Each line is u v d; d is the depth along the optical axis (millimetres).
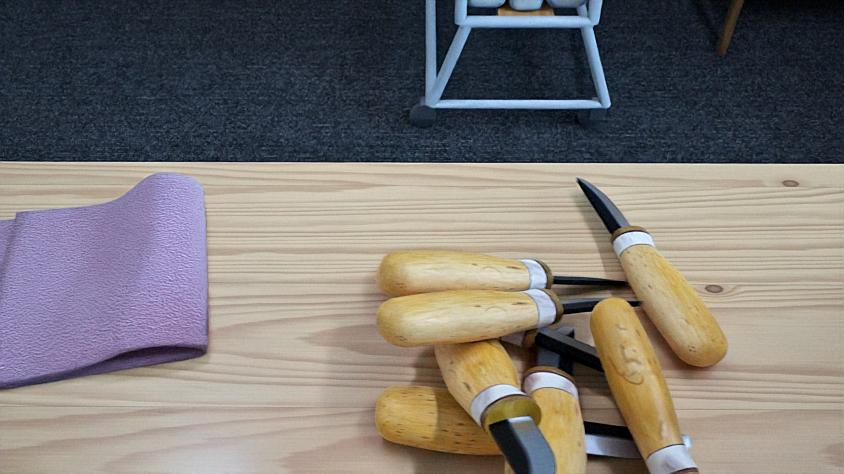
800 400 461
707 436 445
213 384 469
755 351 484
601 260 535
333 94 2104
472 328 420
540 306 447
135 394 465
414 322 407
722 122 2021
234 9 2391
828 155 1934
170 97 2097
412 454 438
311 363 479
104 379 472
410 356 482
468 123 2021
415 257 443
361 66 2190
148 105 2074
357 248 543
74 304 497
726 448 440
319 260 535
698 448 440
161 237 515
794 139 1975
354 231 553
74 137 1987
